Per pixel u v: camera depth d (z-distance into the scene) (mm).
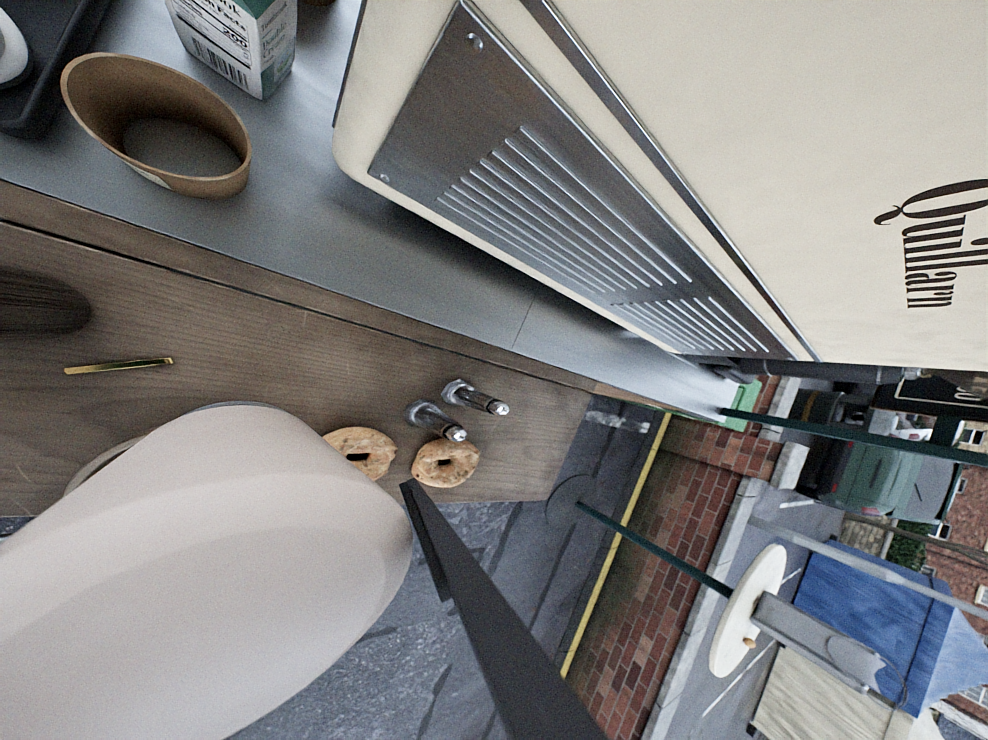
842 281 239
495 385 469
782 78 120
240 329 294
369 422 378
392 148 210
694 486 2323
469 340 430
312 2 274
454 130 181
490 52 133
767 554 1246
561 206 225
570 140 168
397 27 138
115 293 247
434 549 58
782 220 192
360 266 338
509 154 189
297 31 275
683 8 107
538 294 480
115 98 214
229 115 228
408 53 146
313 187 303
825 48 108
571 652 2422
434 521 63
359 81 175
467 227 296
